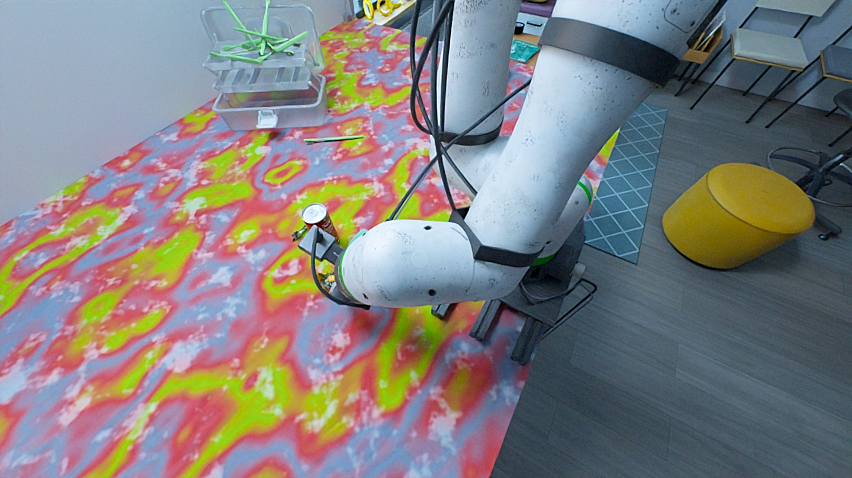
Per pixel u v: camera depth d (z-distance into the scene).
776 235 1.362
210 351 0.593
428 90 1.090
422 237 0.318
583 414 1.304
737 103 2.551
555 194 0.305
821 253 1.744
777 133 2.334
